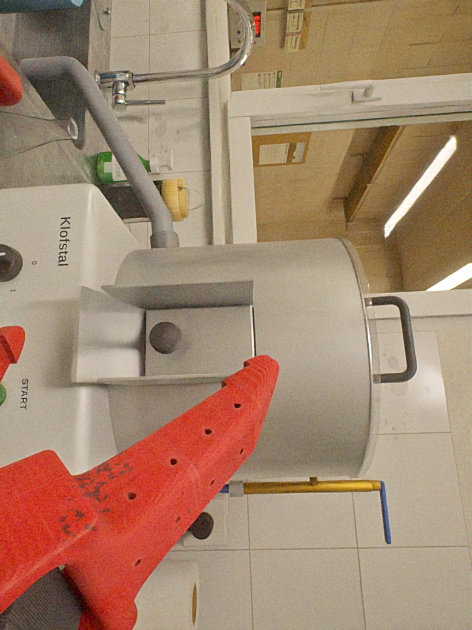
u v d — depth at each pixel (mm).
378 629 696
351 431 383
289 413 378
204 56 982
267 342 376
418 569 712
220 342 375
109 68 987
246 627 710
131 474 74
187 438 82
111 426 390
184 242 878
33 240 371
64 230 370
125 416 386
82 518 57
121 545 64
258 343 377
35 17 875
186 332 379
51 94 831
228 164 991
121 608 72
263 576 725
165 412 383
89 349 315
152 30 1009
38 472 62
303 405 375
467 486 736
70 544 54
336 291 390
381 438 764
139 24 1016
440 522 726
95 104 607
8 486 59
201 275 416
